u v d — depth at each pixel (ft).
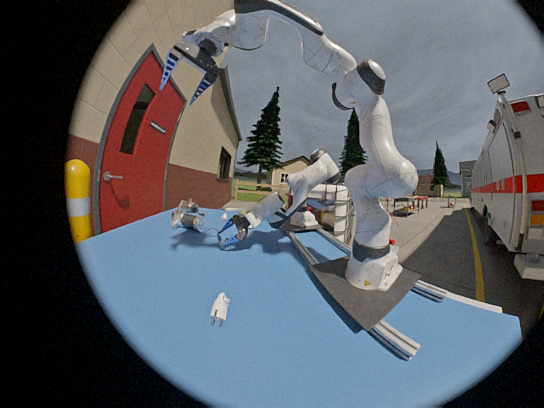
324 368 0.211
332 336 0.449
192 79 2.961
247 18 0.436
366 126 1.147
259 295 0.757
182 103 2.958
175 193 3.493
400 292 0.735
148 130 1.576
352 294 0.801
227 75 5.648
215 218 2.431
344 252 1.832
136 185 1.307
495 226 2.281
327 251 1.853
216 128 7.758
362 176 1.140
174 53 0.263
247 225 1.488
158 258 0.531
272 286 0.919
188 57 0.370
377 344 0.344
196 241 1.233
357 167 1.295
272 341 0.355
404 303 0.669
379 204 1.223
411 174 0.803
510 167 1.435
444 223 9.738
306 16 0.573
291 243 2.030
